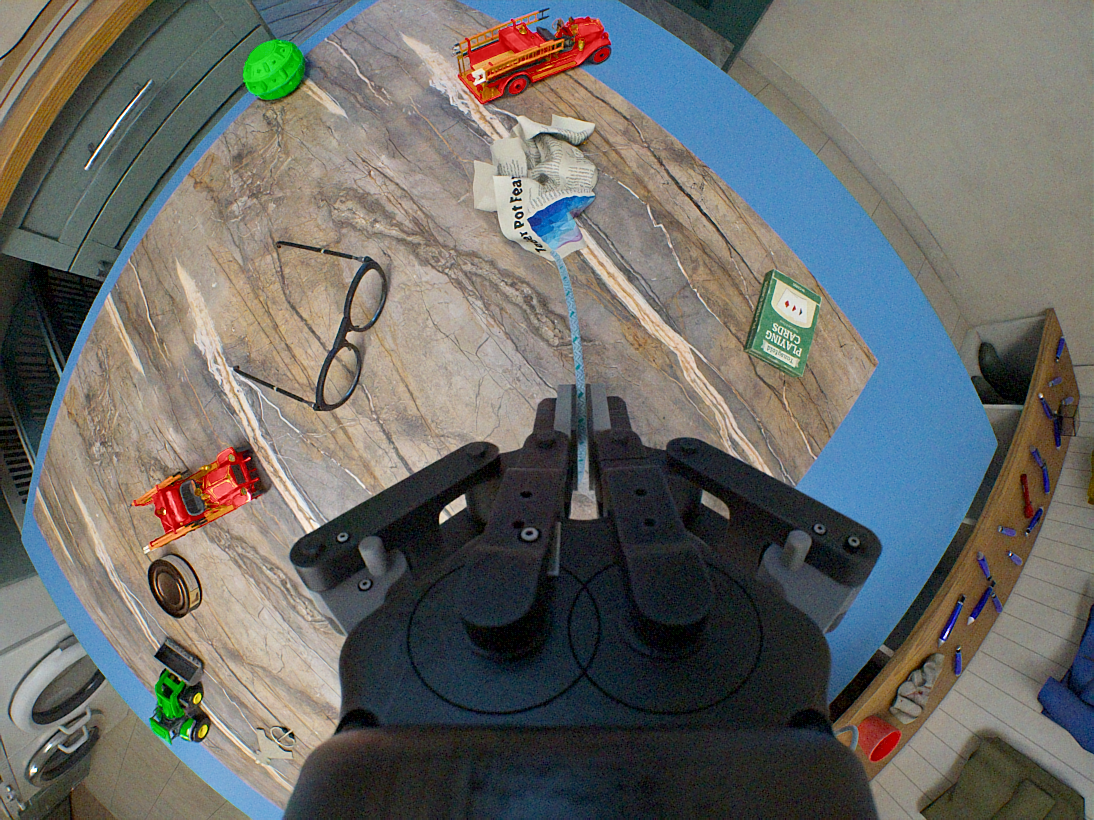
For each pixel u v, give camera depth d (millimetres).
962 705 613
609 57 356
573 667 53
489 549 66
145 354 340
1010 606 666
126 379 339
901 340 382
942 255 1031
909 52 574
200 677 342
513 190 308
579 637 58
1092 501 507
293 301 349
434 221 353
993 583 662
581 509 367
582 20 319
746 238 367
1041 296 717
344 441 356
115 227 353
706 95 362
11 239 190
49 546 333
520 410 362
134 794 1022
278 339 349
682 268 365
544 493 82
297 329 350
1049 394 678
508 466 109
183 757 356
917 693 633
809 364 374
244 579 354
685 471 97
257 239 344
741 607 59
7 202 149
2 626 289
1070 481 640
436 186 352
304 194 345
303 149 343
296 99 339
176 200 335
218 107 375
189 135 368
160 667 350
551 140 313
